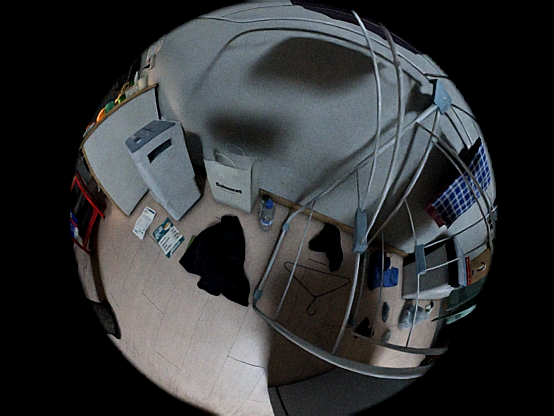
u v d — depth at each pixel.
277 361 0.344
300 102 0.344
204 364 0.244
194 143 0.629
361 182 0.503
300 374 0.299
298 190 0.680
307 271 0.624
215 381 0.184
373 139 0.347
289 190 0.702
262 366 0.315
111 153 0.212
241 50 0.194
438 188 0.305
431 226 0.455
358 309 0.505
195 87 0.330
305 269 0.628
